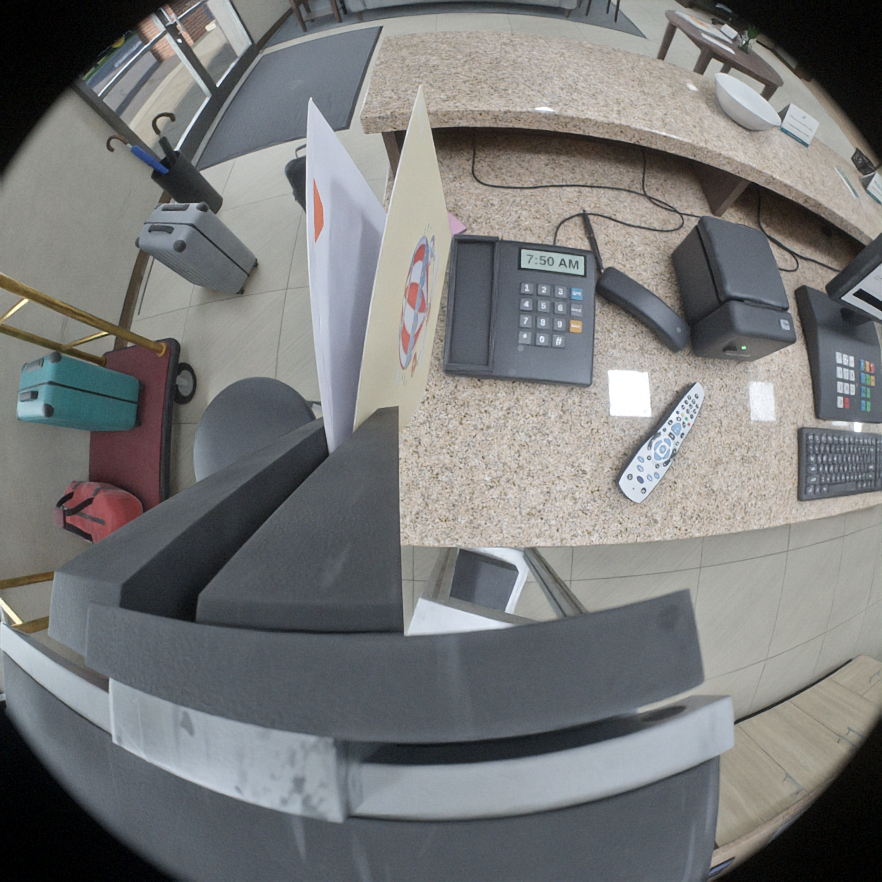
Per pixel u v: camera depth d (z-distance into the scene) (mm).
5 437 793
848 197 325
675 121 359
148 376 1255
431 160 118
